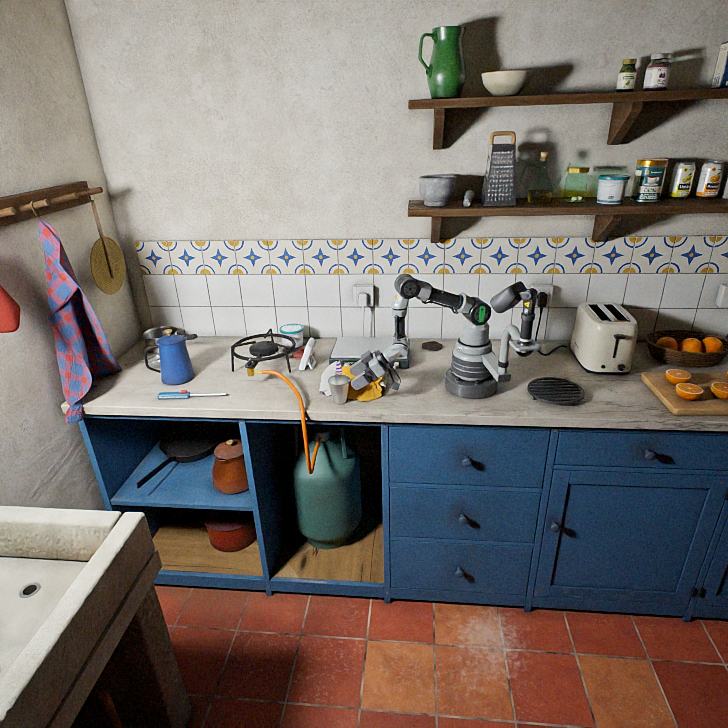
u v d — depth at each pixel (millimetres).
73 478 1855
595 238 1892
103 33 1800
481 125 1807
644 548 1820
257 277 2126
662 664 1801
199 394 1770
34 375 1658
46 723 981
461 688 1748
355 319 2165
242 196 1996
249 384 1853
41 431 1693
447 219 1959
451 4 1663
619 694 1714
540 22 1661
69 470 1833
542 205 1735
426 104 1599
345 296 2125
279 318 2198
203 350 2139
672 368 1864
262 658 1867
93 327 1775
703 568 1824
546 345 2078
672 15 1620
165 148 1947
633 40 1658
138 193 2032
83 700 1087
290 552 2199
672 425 1563
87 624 1103
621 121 1664
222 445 1996
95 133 1946
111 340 2074
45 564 1355
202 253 2108
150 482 2062
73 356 1727
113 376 1945
